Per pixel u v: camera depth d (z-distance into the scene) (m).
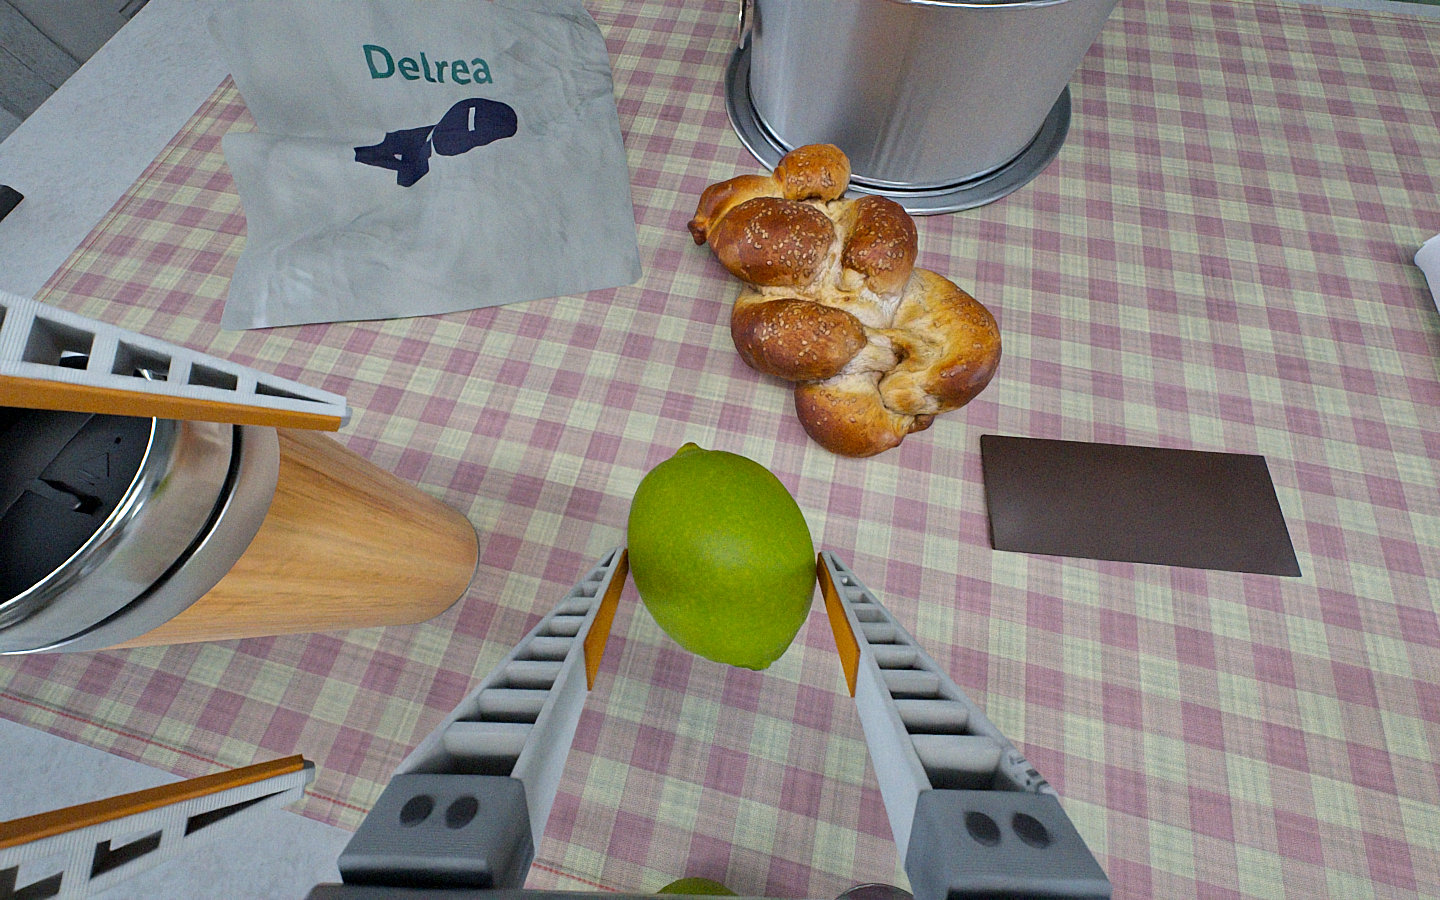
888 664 0.110
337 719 0.256
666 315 0.340
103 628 0.122
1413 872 0.222
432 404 0.320
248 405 0.088
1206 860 0.226
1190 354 0.319
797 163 0.306
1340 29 0.429
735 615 0.130
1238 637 0.258
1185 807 0.233
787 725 0.249
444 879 0.069
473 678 0.261
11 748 0.256
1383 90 0.400
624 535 0.286
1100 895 0.066
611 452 0.305
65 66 0.701
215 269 0.365
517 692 0.097
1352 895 0.220
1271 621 0.261
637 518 0.144
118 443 0.138
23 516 0.131
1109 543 0.270
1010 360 0.321
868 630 0.118
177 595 0.129
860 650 0.111
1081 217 0.362
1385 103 0.395
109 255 0.373
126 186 0.400
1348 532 0.276
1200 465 0.285
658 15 0.461
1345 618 0.260
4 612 0.105
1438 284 0.314
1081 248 0.351
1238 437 0.298
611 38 0.450
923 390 0.271
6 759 0.254
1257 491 0.278
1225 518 0.274
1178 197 0.366
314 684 0.262
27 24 0.662
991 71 0.291
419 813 0.072
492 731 0.088
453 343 0.337
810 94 0.335
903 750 0.084
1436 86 0.401
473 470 0.303
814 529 0.285
